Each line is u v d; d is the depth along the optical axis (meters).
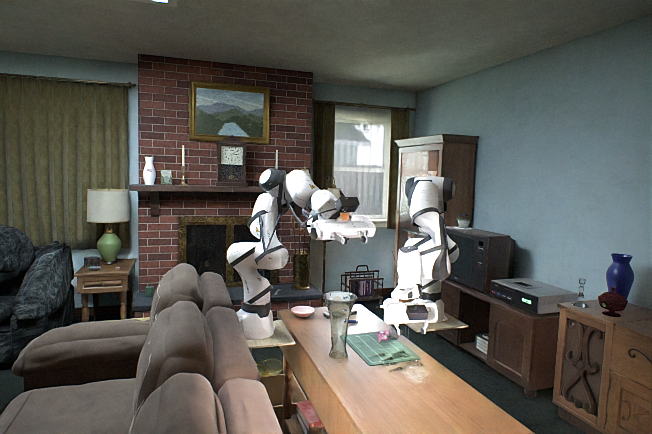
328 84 4.647
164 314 1.329
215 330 1.297
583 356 2.371
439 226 1.641
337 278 4.886
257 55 3.633
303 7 2.558
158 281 3.829
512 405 2.671
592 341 2.335
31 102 3.706
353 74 4.218
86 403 1.704
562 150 3.069
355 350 1.659
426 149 4.079
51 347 1.916
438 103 4.566
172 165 3.837
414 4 2.463
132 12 2.709
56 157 3.788
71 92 3.797
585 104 2.890
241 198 4.005
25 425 1.550
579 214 2.936
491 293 3.126
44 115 3.740
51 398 1.736
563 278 3.060
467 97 4.100
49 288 3.061
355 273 4.740
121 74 3.984
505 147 3.616
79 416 1.617
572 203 2.990
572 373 2.455
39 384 1.909
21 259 3.327
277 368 3.097
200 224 3.880
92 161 3.905
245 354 1.129
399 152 4.587
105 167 3.955
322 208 1.414
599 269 2.793
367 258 4.987
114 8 2.647
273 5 2.540
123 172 3.974
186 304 1.318
